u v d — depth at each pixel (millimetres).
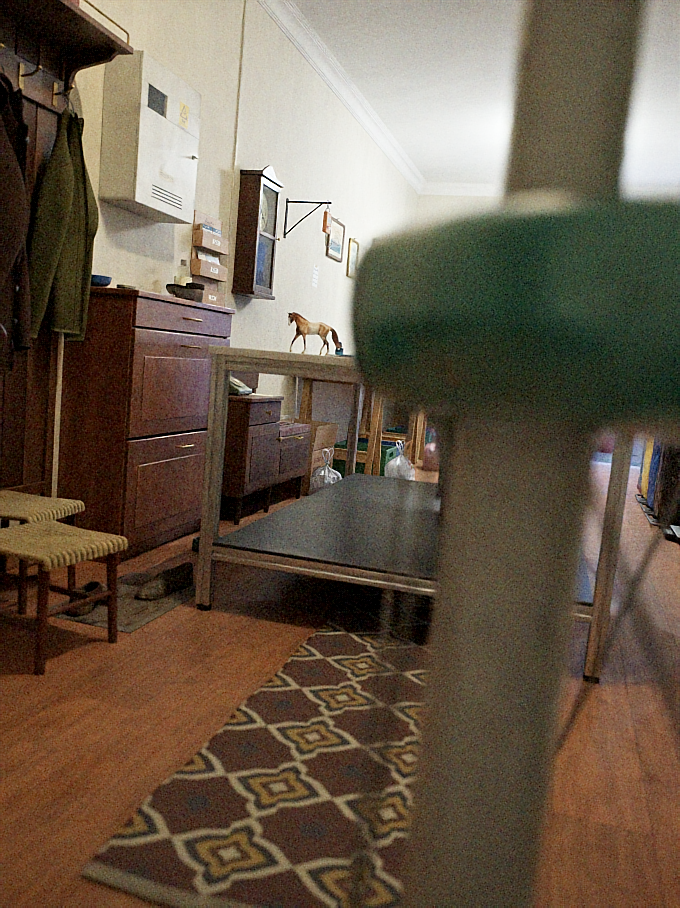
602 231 330
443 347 405
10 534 2077
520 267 355
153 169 3035
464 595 544
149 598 2533
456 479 548
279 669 2103
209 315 3345
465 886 562
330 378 2322
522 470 522
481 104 5645
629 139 522
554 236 343
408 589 478
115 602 2164
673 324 318
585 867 1369
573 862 1380
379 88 5508
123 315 2809
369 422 7102
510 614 534
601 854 1411
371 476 4200
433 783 567
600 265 331
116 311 2816
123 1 2990
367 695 1981
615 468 2132
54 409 2859
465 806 556
